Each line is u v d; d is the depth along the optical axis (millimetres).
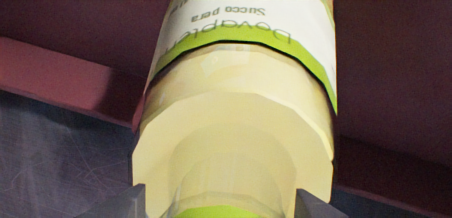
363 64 618
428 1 563
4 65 679
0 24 684
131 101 673
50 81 676
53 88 673
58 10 656
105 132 694
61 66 683
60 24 667
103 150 686
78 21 660
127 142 692
